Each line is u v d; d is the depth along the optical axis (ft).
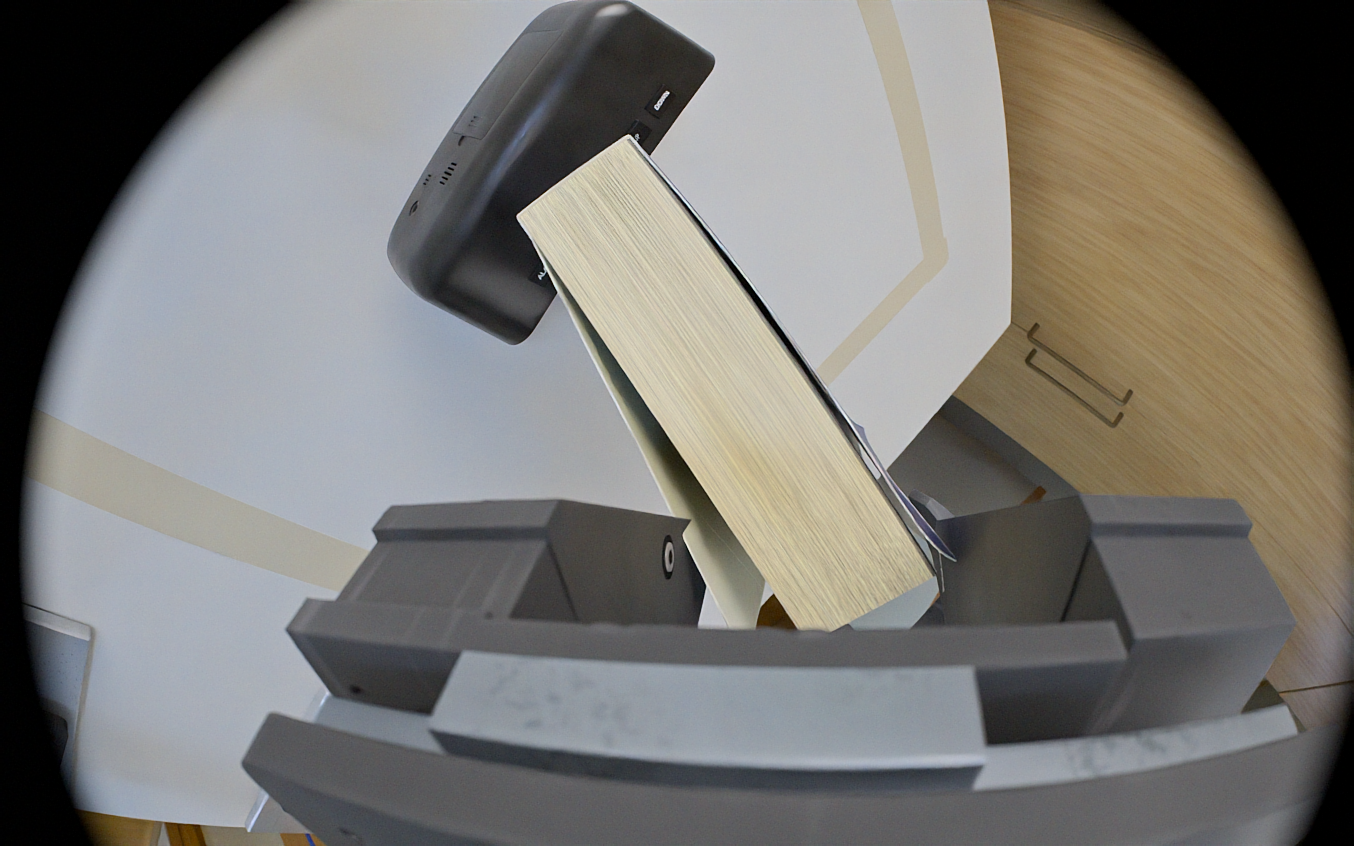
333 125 0.563
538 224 0.359
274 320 0.702
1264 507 2.049
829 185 1.261
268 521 0.903
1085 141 1.488
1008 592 0.271
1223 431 2.037
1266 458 1.828
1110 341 2.400
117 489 0.624
